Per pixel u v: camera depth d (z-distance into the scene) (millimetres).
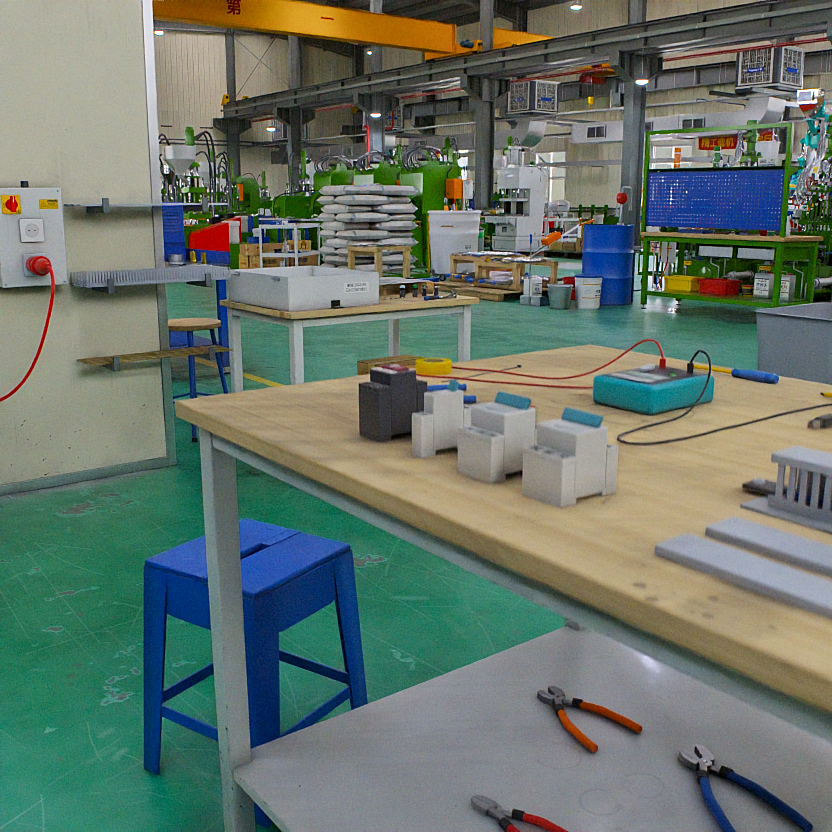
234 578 1376
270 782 1404
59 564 2821
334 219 12528
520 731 1545
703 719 1576
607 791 1382
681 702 1632
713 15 17865
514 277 10512
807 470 815
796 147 23827
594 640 1871
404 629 2402
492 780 1411
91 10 3357
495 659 1794
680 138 21399
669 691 1670
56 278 3374
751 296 9152
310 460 1030
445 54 24275
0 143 3254
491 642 2330
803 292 10359
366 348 7047
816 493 813
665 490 915
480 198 24452
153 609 1703
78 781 1748
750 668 595
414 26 23170
